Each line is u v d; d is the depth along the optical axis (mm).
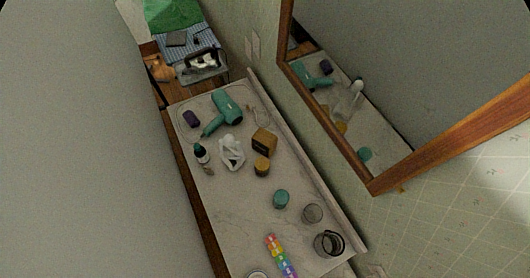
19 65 283
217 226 914
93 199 323
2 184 198
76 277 237
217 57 1305
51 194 251
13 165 218
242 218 931
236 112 1067
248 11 993
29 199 221
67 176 289
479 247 434
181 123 1133
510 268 390
